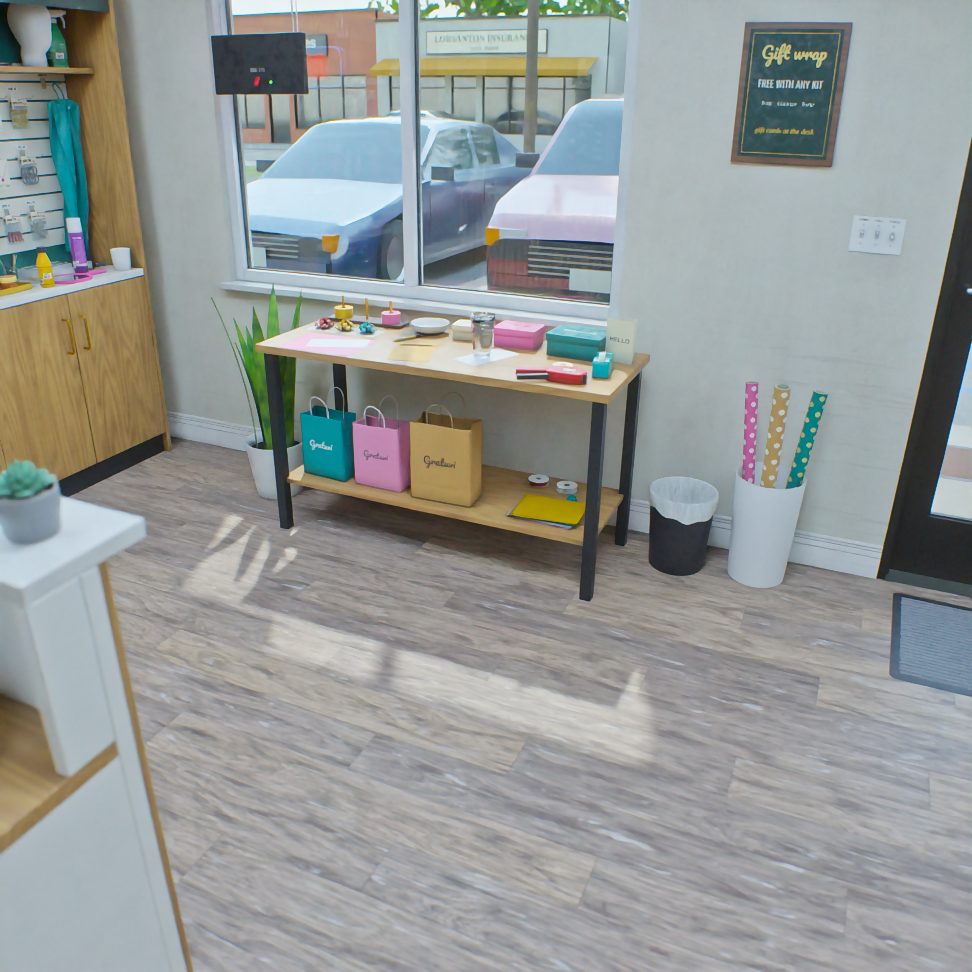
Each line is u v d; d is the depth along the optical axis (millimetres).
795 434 3029
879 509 3004
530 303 3293
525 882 1867
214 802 2066
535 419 3435
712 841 1976
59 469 3536
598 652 2666
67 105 3473
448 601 2927
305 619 2812
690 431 3187
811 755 2244
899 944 1719
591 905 1813
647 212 2953
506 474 3380
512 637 2736
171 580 3024
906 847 1956
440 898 1825
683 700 2454
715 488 3086
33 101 3447
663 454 3266
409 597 2947
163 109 3609
